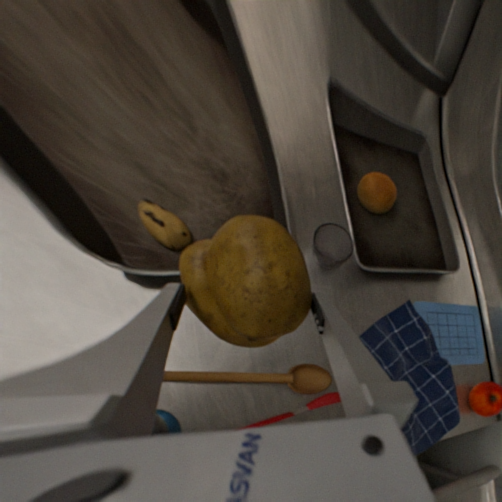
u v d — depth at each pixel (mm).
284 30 448
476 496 652
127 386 73
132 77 363
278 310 132
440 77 590
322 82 469
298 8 460
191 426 348
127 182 342
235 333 147
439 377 495
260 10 436
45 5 351
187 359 352
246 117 407
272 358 399
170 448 59
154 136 360
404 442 79
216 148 384
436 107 585
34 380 70
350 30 497
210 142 383
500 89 503
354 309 462
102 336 314
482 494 661
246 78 402
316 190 448
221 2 401
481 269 584
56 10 353
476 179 538
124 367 78
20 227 313
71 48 350
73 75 346
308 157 446
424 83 586
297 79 450
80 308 312
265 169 411
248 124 407
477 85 538
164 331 106
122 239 331
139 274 333
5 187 316
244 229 121
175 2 393
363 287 472
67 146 333
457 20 559
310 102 456
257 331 136
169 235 328
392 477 70
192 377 340
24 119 328
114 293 322
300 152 440
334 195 462
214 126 388
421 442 493
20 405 61
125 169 344
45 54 343
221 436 65
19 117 328
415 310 471
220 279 127
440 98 589
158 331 98
